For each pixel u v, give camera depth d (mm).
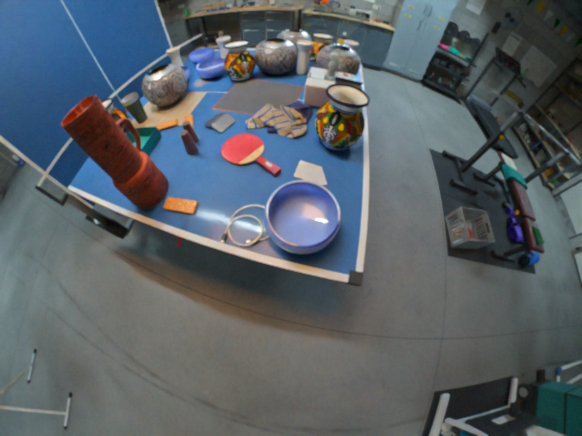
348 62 757
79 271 1103
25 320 761
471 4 1154
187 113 779
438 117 2124
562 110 1195
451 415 620
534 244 771
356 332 1018
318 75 737
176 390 804
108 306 1012
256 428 719
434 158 1701
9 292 833
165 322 1015
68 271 1087
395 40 2100
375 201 1444
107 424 552
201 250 1254
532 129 1852
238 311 1081
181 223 532
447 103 2405
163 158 653
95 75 706
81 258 1158
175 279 1153
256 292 1139
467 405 627
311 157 649
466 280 1119
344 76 747
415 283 1143
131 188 448
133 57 914
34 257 1088
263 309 1092
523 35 993
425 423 638
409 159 1674
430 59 2112
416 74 2465
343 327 1036
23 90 330
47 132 542
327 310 1089
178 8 2356
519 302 945
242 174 613
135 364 847
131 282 1117
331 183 601
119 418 607
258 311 1085
